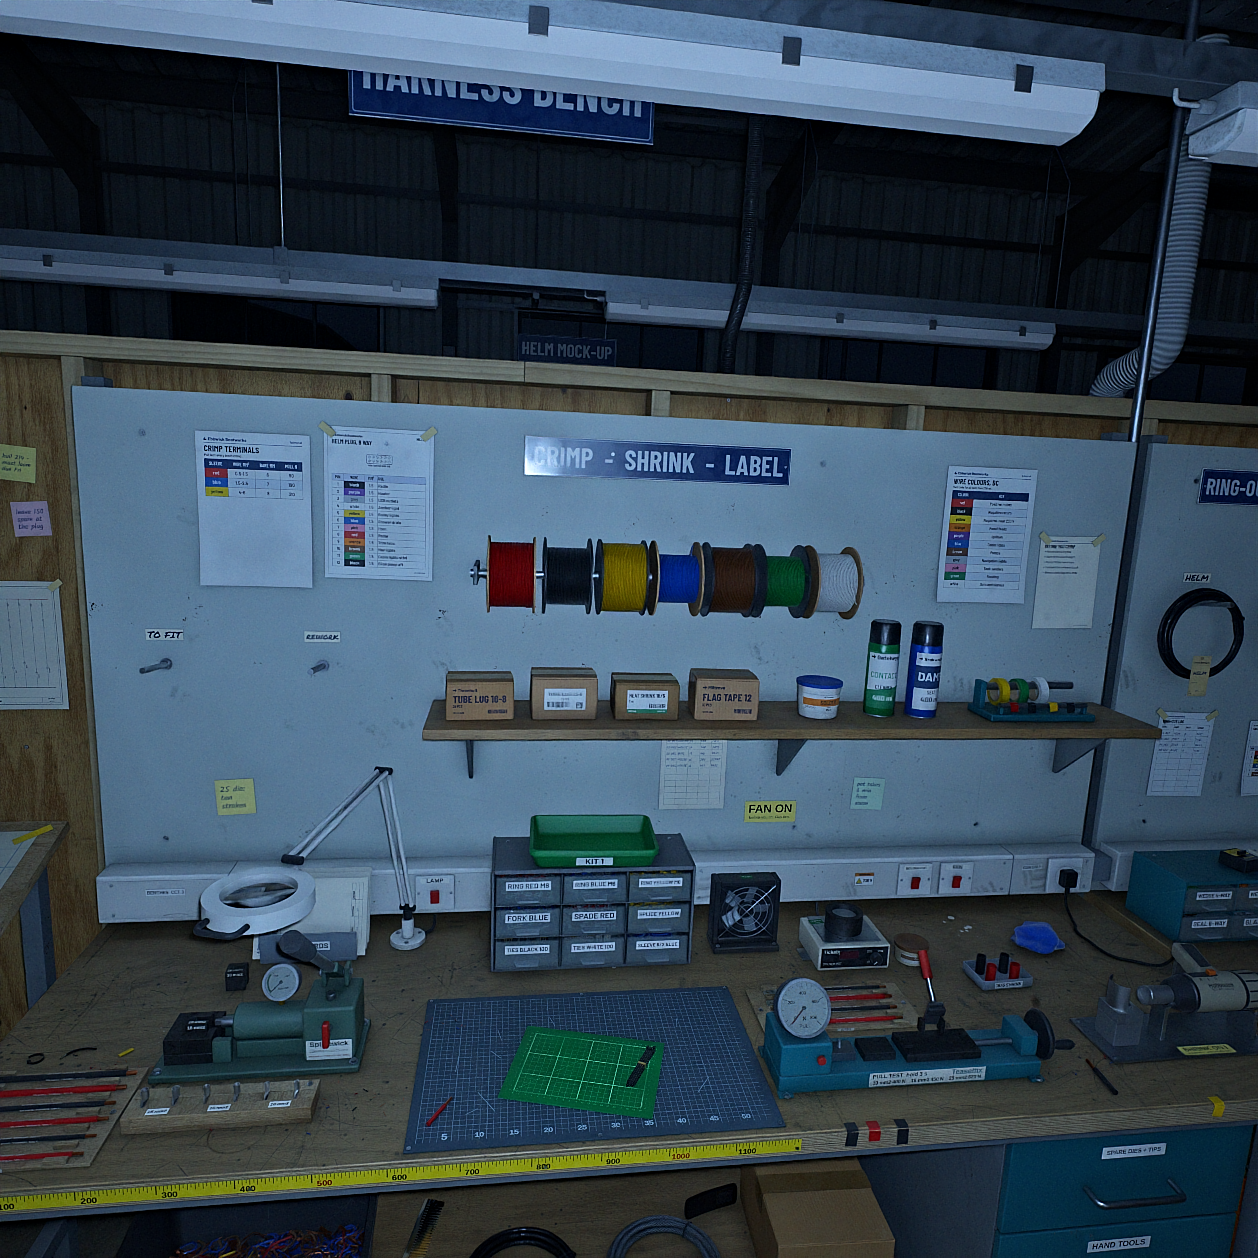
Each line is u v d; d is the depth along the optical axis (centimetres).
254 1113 123.3
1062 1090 138.2
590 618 179.7
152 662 168.9
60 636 193.9
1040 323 280.5
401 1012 151.1
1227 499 195.3
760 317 266.9
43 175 821.3
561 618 178.8
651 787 188.4
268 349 181.2
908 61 108.8
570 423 172.0
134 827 174.2
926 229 948.5
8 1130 120.3
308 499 167.2
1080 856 199.5
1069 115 113.3
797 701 189.0
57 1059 135.7
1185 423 221.7
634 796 188.2
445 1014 150.6
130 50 735.0
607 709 175.8
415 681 176.9
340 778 178.3
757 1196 181.6
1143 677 200.8
